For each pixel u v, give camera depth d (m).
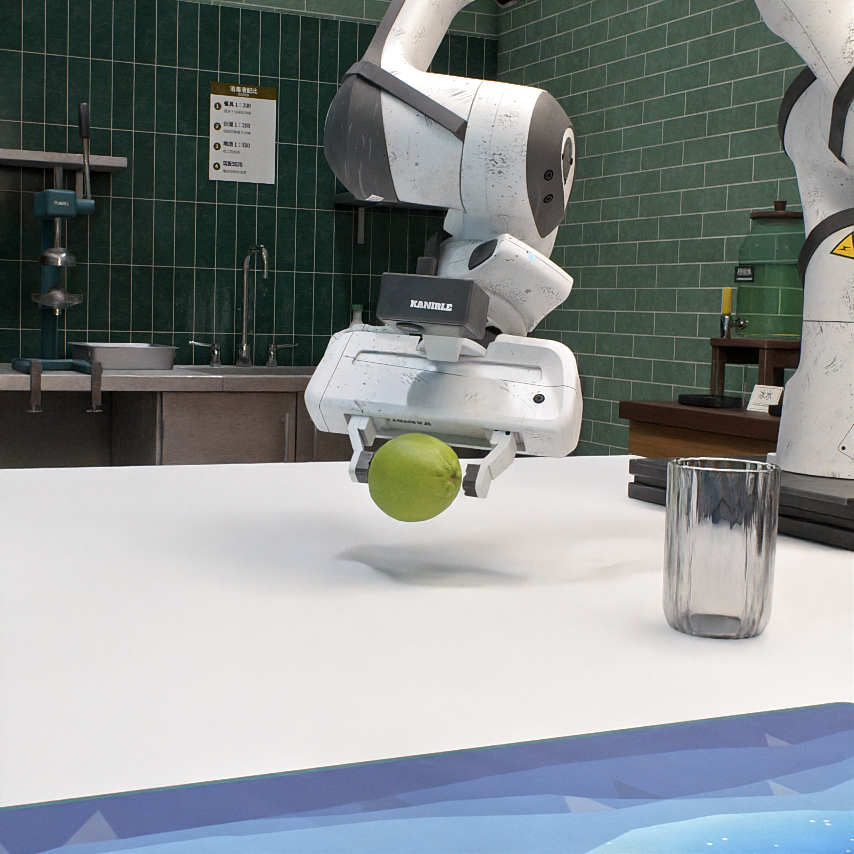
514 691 0.682
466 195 1.002
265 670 0.708
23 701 0.640
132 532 1.119
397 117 0.991
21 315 4.058
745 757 0.587
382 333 1.032
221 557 1.020
